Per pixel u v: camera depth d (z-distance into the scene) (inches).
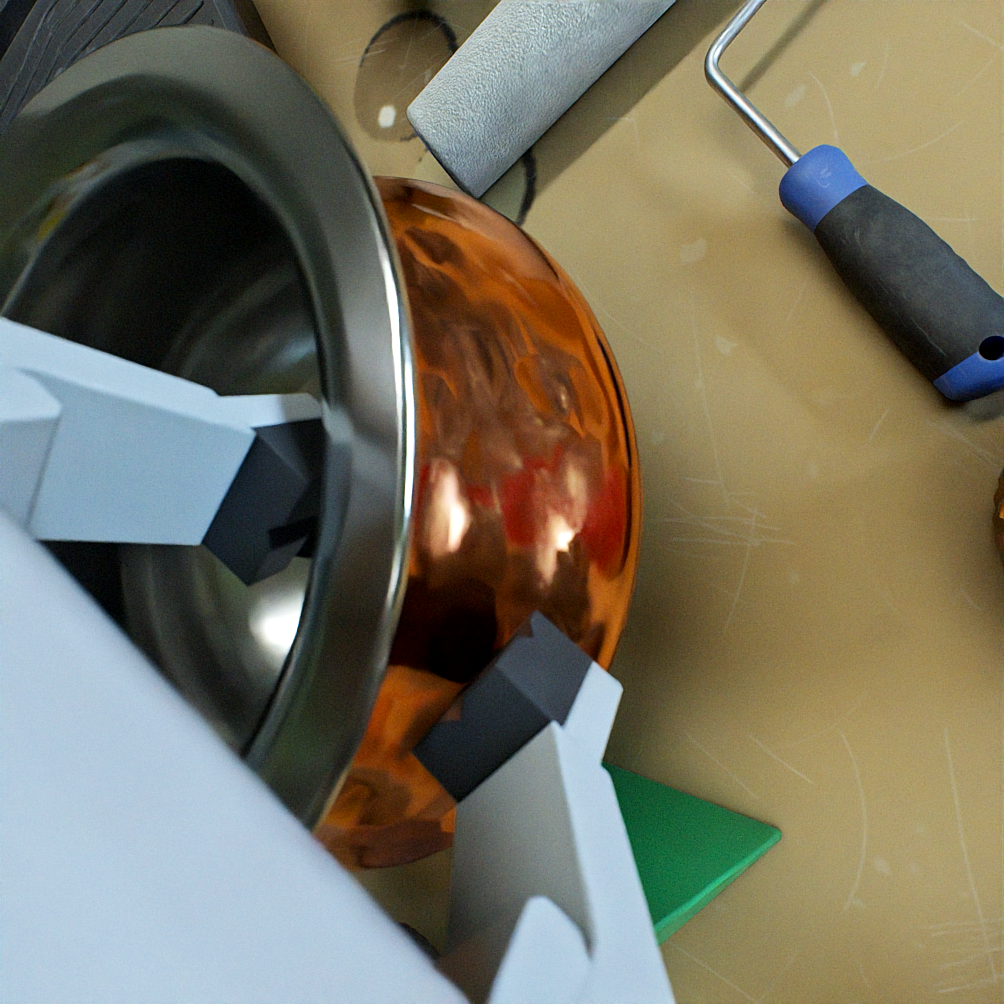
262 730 2.21
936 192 4.53
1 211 3.69
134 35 2.99
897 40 4.74
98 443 2.06
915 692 4.33
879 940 4.30
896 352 4.57
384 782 3.14
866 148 4.78
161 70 2.84
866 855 4.38
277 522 2.45
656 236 5.56
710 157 5.38
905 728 4.34
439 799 3.40
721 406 5.15
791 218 5.01
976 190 4.41
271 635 6.53
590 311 3.77
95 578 5.55
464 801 2.41
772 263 5.05
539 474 3.13
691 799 4.91
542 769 2.06
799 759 4.64
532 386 3.22
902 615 4.41
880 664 4.45
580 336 3.54
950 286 4.02
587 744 2.18
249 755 2.23
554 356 3.36
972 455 4.29
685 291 5.39
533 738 2.21
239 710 5.94
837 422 4.72
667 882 4.13
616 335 5.67
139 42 2.96
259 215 4.70
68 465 2.06
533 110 5.60
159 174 3.31
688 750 5.04
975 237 4.39
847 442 4.67
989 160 4.39
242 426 2.33
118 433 2.07
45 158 3.45
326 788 1.99
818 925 4.49
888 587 4.46
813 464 4.78
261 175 2.48
